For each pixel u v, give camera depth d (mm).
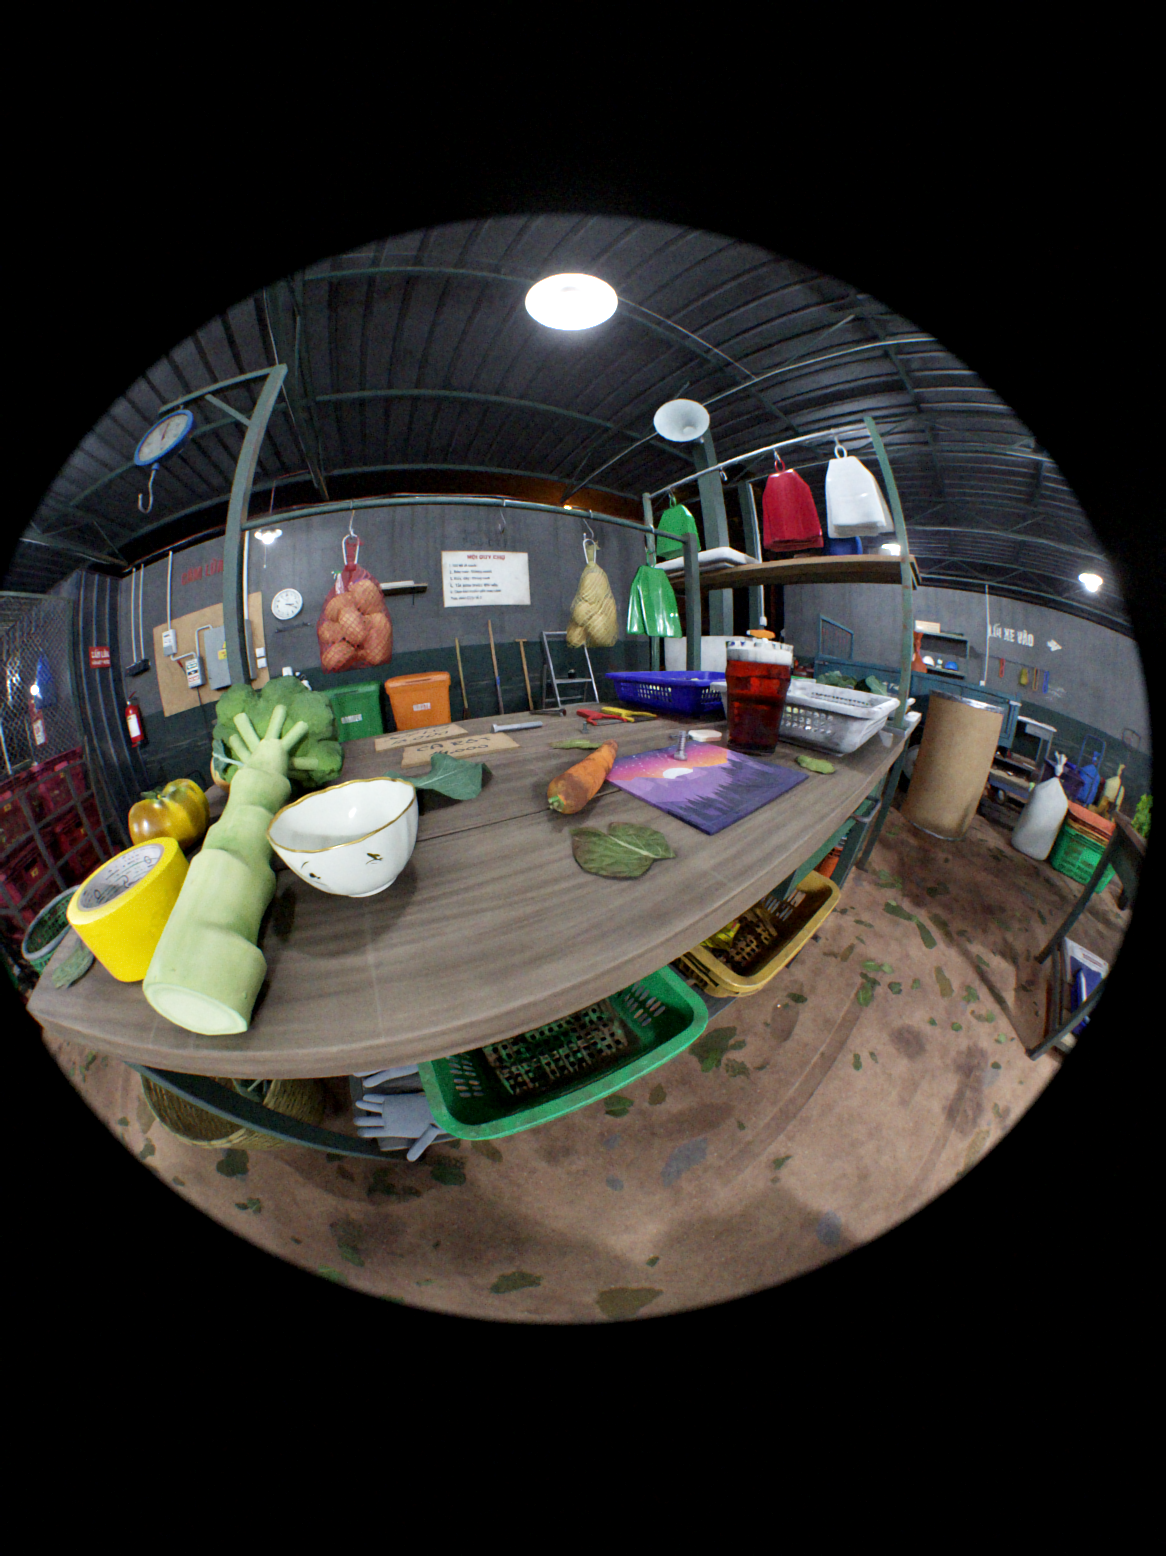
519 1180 255
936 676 1236
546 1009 109
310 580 1870
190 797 182
